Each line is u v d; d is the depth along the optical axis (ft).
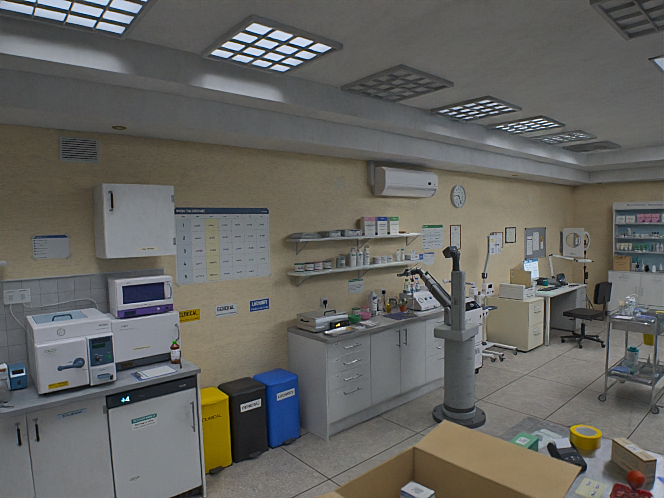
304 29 7.557
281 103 9.951
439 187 17.694
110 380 8.083
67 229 9.083
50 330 7.526
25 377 7.815
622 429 11.700
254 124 10.301
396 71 9.515
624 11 6.763
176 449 8.831
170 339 9.511
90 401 7.736
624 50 8.453
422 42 8.196
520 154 18.207
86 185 9.300
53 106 7.559
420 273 14.319
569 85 10.826
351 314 14.536
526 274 19.627
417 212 16.804
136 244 9.071
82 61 7.157
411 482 4.341
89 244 9.381
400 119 12.543
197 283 11.070
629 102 12.340
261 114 10.417
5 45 6.413
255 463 10.650
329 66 9.429
